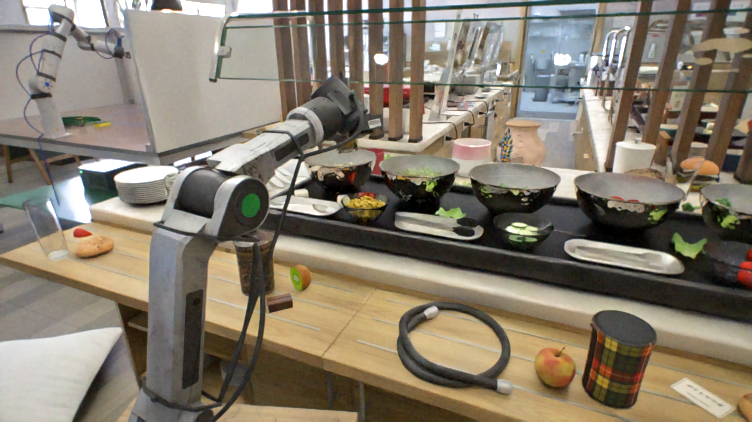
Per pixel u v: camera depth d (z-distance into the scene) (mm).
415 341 779
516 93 7335
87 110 3437
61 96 3354
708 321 748
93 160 4997
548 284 866
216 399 466
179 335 427
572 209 1131
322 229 1041
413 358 710
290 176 1595
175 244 413
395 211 1131
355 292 935
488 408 636
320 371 1137
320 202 1159
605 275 800
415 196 1122
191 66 2163
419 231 962
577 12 10551
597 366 632
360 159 1370
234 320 845
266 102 2747
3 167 4741
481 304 862
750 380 685
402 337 748
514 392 664
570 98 9968
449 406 663
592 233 988
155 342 441
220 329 837
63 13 2339
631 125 2478
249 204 449
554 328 811
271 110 2805
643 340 594
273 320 843
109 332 1811
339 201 1154
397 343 755
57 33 2330
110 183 3195
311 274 1010
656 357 735
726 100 1409
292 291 941
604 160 1760
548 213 1106
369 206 1045
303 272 924
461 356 741
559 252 901
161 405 446
